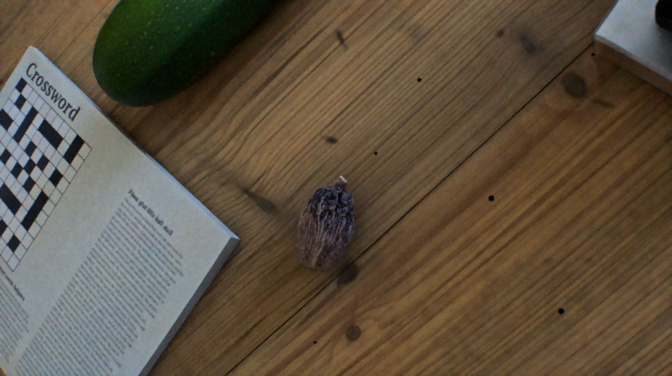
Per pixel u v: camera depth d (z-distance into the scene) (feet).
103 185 1.102
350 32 0.998
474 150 0.887
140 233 1.049
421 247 0.889
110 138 1.116
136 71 0.957
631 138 0.809
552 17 0.879
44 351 1.086
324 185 0.964
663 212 0.777
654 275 0.767
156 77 0.967
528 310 0.818
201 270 0.984
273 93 1.030
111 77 0.970
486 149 0.880
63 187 1.141
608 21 0.790
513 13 0.902
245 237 0.998
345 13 1.008
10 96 1.250
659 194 0.783
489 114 0.888
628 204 0.795
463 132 0.897
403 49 0.957
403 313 0.880
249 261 0.987
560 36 0.870
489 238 0.855
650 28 0.768
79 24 1.240
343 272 0.925
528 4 0.896
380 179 0.931
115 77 0.968
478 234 0.862
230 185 1.027
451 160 0.896
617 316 0.775
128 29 0.939
